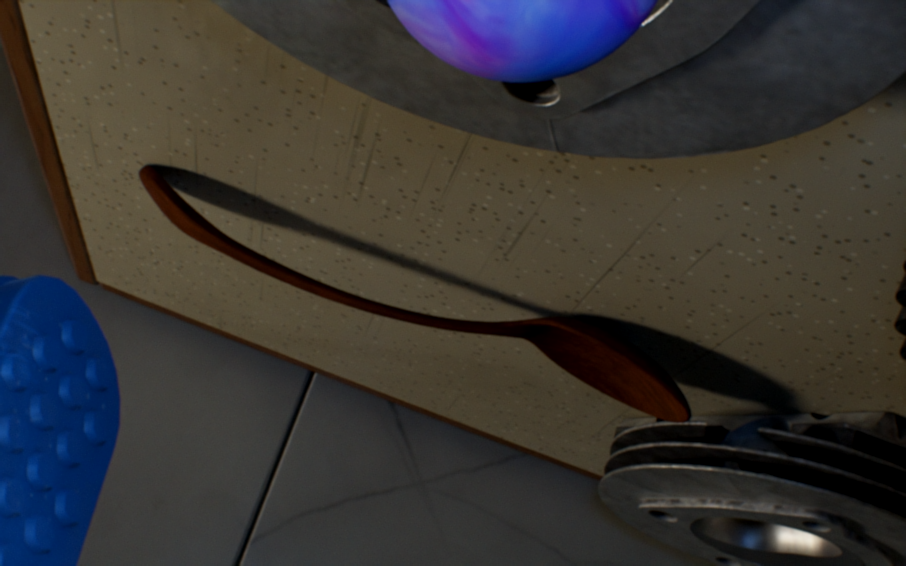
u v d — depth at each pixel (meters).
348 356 0.494
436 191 0.326
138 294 0.513
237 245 0.367
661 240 0.309
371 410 0.549
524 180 0.304
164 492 0.517
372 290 0.413
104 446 0.092
